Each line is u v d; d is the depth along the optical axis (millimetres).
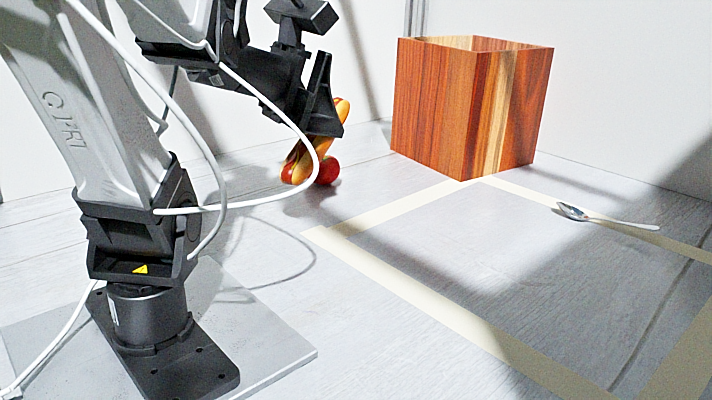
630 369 453
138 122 352
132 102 342
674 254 652
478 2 1046
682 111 816
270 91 581
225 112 918
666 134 843
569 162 972
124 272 405
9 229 645
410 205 761
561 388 429
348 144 1021
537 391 425
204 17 433
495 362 456
